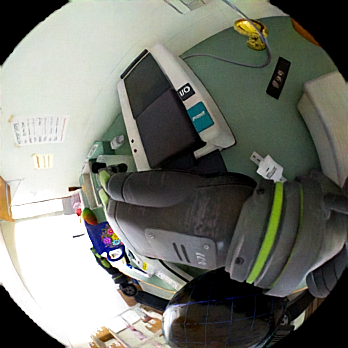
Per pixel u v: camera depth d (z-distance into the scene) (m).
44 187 0.616
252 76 0.138
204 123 0.106
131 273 0.457
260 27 0.059
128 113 0.176
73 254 1.638
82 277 1.521
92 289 1.512
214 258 0.054
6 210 0.219
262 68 0.122
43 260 1.099
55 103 0.201
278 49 0.082
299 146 0.115
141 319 1.340
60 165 0.496
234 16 0.084
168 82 0.152
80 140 0.412
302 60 0.056
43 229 1.378
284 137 0.130
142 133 0.160
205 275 0.103
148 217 0.070
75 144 0.418
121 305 1.682
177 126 0.128
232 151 0.186
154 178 0.071
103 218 0.522
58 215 1.724
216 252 0.052
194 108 0.110
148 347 0.543
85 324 0.792
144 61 0.154
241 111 0.166
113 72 0.215
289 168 0.131
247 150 0.171
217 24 0.121
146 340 0.606
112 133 0.394
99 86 0.237
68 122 0.293
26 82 0.083
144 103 0.183
